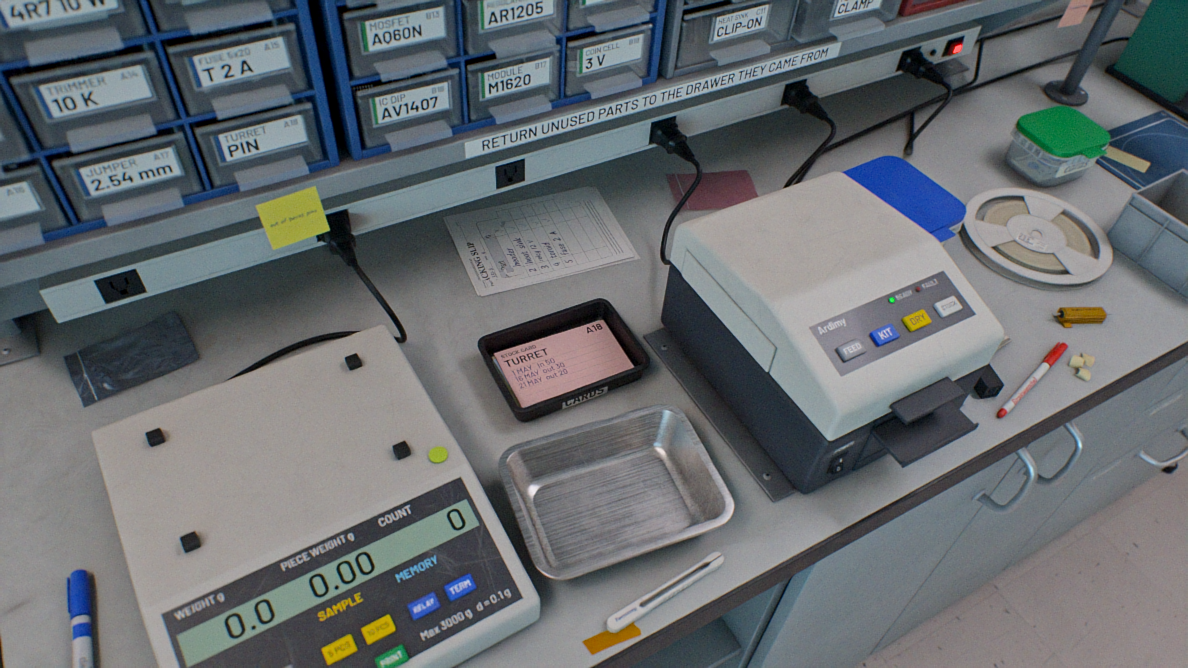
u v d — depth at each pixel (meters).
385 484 0.695
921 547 1.123
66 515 0.737
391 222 0.896
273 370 0.766
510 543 0.687
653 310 0.946
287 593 0.636
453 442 0.726
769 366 0.765
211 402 0.738
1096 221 1.102
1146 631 1.692
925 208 0.973
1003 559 1.544
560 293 0.954
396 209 0.888
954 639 1.656
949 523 1.110
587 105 0.808
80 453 0.779
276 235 0.726
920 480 0.816
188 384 0.838
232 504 0.674
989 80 1.305
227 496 0.678
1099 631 1.685
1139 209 1.023
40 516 0.735
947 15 0.987
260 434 0.719
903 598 1.307
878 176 1.009
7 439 0.784
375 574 0.654
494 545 0.682
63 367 0.843
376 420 0.736
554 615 0.704
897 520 0.962
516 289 0.954
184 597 0.622
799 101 1.061
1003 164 1.175
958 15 0.998
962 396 0.824
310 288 0.936
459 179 0.904
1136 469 1.618
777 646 1.090
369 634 0.629
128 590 0.696
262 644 0.616
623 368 0.876
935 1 0.979
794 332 0.721
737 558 0.749
